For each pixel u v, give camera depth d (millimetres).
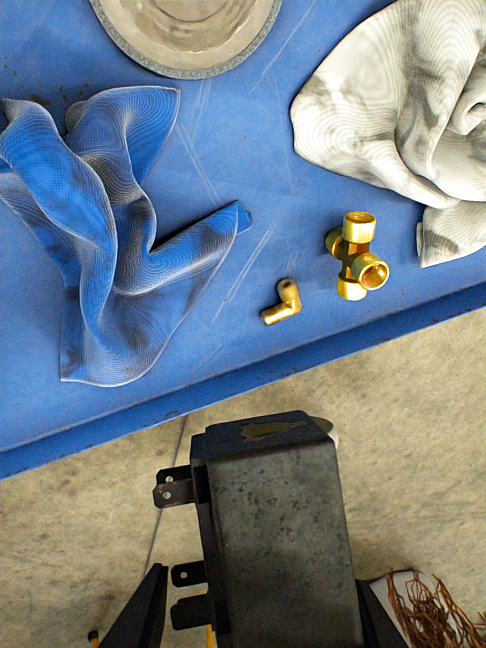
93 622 2112
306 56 376
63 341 435
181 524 1953
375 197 453
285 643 126
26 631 2017
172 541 1989
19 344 429
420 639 1567
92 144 322
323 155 407
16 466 460
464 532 2597
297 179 423
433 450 2164
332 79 386
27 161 299
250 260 450
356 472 2094
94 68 343
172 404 484
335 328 517
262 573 126
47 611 1993
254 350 502
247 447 129
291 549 126
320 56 379
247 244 441
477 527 2609
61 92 344
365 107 401
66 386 463
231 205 414
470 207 462
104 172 346
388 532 2394
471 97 385
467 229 460
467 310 510
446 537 2571
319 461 127
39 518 1733
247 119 387
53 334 433
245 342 494
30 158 299
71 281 409
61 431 484
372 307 516
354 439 1985
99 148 326
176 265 383
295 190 428
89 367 443
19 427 471
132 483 1771
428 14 356
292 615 126
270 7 344
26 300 411
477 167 423
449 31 357
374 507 2257
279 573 126
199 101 372
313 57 378
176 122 374
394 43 378
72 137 319
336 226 456
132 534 1904
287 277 469
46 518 1742
